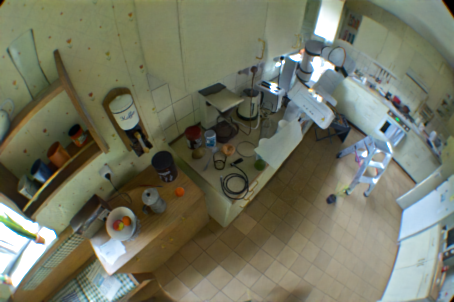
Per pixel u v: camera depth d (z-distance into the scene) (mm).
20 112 255
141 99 757
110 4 330
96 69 478
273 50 775
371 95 2014
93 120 600
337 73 441
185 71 489
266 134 1215
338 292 1130
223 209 1179
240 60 642
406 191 1826
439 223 600
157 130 977
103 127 666
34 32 159
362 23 1447
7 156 256
